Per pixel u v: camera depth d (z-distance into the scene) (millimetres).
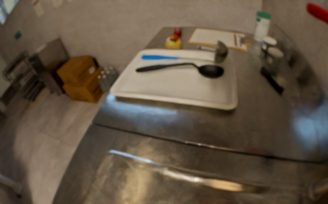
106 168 335
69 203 286
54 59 1581
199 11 996
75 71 1468
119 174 322
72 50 1739
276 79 430
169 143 353
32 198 1105
